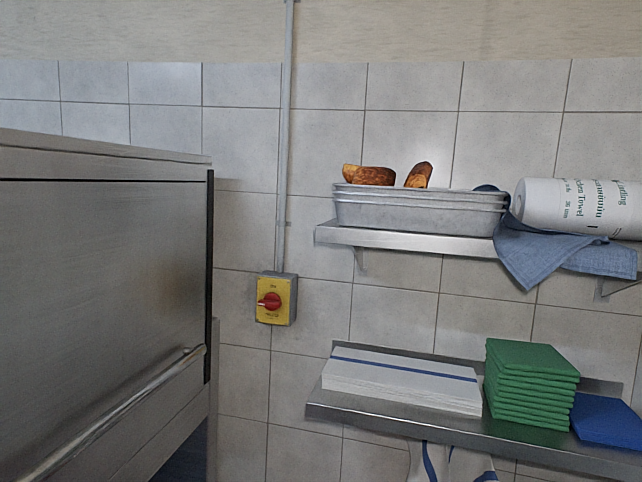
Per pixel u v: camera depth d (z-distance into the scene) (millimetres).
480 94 871
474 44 861
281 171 969
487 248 680
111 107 1067
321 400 801
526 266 647
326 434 1057
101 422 618
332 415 782
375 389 818
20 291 513
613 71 815
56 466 540
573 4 815
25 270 517
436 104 892
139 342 744
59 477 602
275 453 1098
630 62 807
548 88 842
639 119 816
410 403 807
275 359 1061
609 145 833
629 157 828
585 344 892
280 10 939
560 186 766
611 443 725
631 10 797
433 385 818
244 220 1028
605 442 726
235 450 1124
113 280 666
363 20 903
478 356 945
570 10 817
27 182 509
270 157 991
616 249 639
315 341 1030
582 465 694
